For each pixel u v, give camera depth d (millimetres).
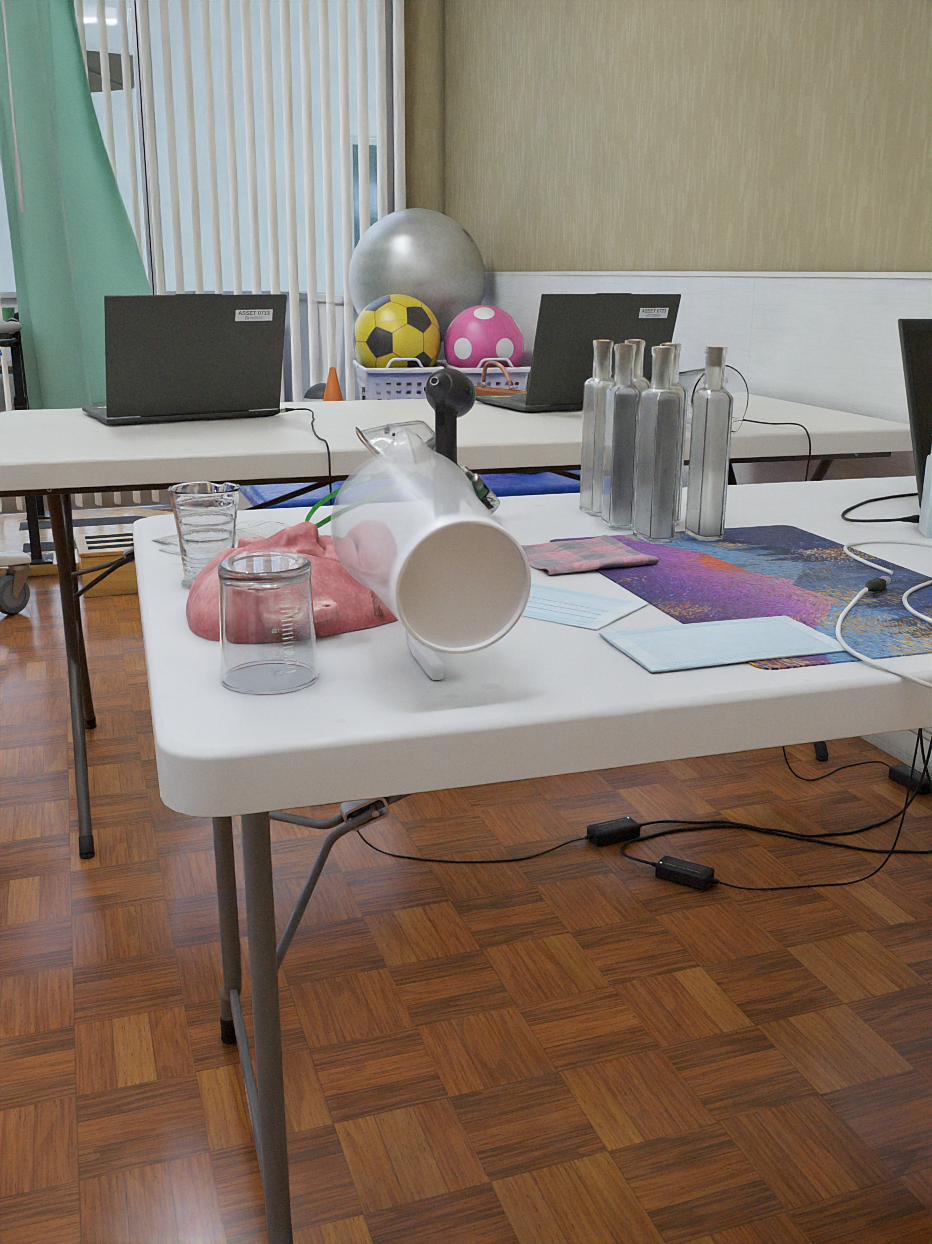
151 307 2105
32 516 3948
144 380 2171
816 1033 1582
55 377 3325
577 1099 1453
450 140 4948
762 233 2825
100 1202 1281
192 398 2237
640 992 1673
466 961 1747
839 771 2428
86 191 3790
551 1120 1416
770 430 2194
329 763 725
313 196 4831
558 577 1112
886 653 888
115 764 2439
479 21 4495
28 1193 1292
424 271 4290
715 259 3039
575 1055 1536
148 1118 1412
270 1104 985
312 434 2092
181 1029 1582
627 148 3443
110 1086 1468
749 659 865
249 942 943
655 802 2281
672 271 3237
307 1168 1335
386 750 734
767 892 1948
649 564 1158
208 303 2152
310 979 1699
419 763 744
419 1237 1239
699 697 799
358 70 4793
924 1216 1267
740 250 2923
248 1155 1354
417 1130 1398
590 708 777
